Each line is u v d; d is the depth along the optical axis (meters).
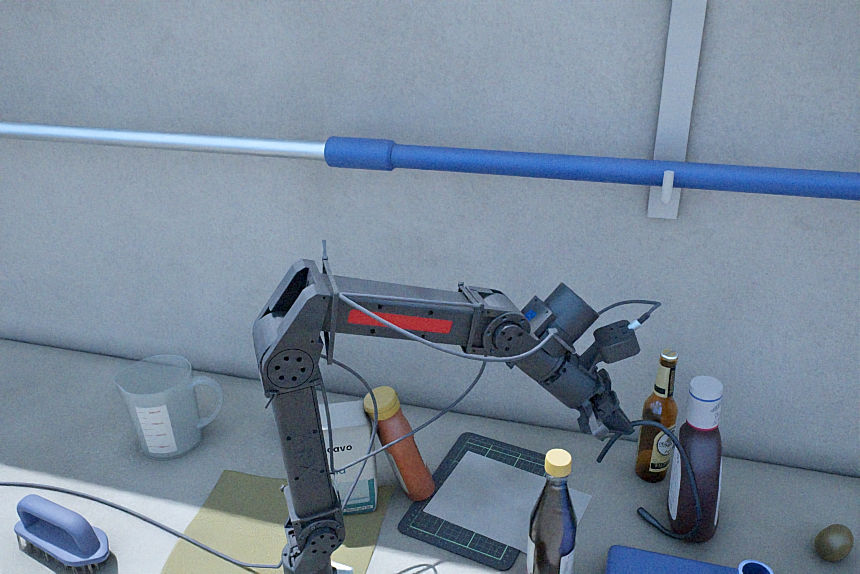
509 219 1.112
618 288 1.114
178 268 1.349
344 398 1.353
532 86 1.009
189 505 1.134
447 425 1.278
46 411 1.350
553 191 1.071
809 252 1.007
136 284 1.398
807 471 1.153
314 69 1.089
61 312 1.495
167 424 1.190
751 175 0.910
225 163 1.212
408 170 1.122
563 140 1.032
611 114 0.996
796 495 1.110
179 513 1.121
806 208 0.980
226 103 1.158
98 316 1.469
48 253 1.427
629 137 1.003
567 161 0.971
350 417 1.038
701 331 1.108
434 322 0.827
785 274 1.031
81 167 1.303
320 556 0.912
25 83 1.252
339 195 1.178
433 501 1.119
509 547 1.039
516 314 0.853
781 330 1.071
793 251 1.012
